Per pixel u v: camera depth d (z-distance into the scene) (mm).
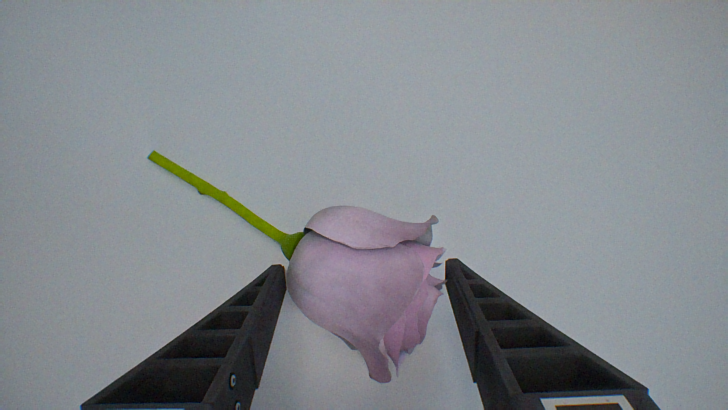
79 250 201
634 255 222
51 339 188
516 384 101
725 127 251
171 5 246
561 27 263
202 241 207
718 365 208
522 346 128
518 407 95
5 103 220
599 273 217
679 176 238
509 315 140
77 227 204
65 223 204
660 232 227
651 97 253
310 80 238
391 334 156
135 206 209
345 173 223
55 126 218
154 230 206
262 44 242
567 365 113
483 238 218
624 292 215
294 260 170
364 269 157
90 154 215
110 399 104
